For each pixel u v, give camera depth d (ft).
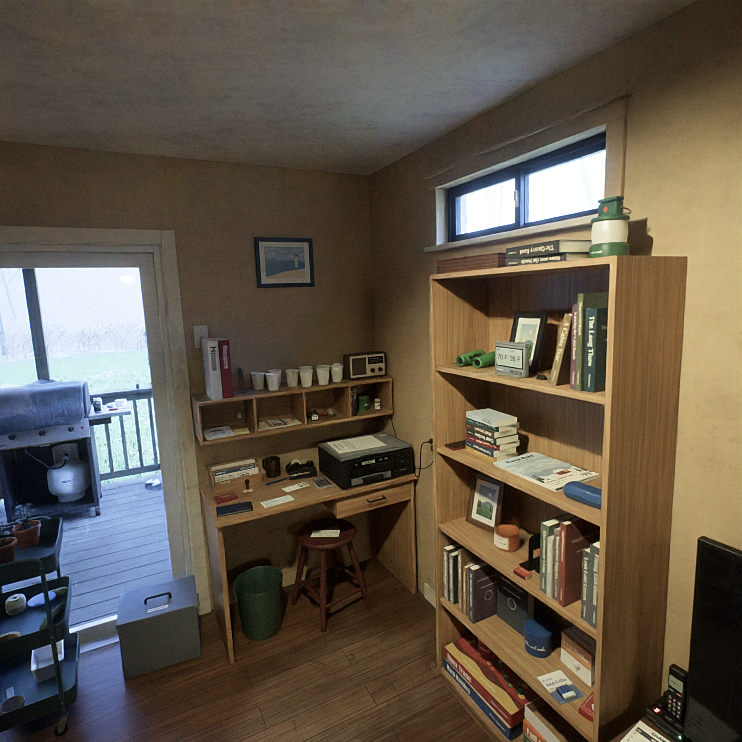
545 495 4.738
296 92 5.403
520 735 5.773
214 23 4.010
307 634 8.025
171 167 7.607
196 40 4.258
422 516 8.728
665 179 4.311
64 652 7.324
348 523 8.810
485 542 6.015
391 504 9.412
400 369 8.892
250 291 8.418
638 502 4.286
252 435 7.925
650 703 4.786
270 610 7.871
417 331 8.240
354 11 3.915
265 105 5.730
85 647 7.874
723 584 3.640
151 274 7.855
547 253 4.555
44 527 7.069
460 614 6.337
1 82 4.904
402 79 5.178
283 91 5.365
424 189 7.628
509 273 5.083
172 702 6.756
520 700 5.807
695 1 3.953
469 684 6.314
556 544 4.745
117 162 7.255
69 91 5.165
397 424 9.211
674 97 4.173
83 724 6.454
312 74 4.985
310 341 9.055
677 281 4.177
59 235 6.981
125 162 7.304
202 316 8.088
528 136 5.580
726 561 3.605
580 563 4.770
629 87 4.517
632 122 4.526
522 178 6.101
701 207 4.071
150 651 7.283
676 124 4.181
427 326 7.951
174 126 6.295
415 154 7.751
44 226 6.922
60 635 6.196
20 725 6.475
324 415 8.907
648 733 4.267
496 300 6.355
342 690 6.853
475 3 3.869
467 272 5.394
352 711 6.499
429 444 8.268
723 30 3.798
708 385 4.167
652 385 4.181
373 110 6.008
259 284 8.425
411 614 8.430
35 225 6.871
